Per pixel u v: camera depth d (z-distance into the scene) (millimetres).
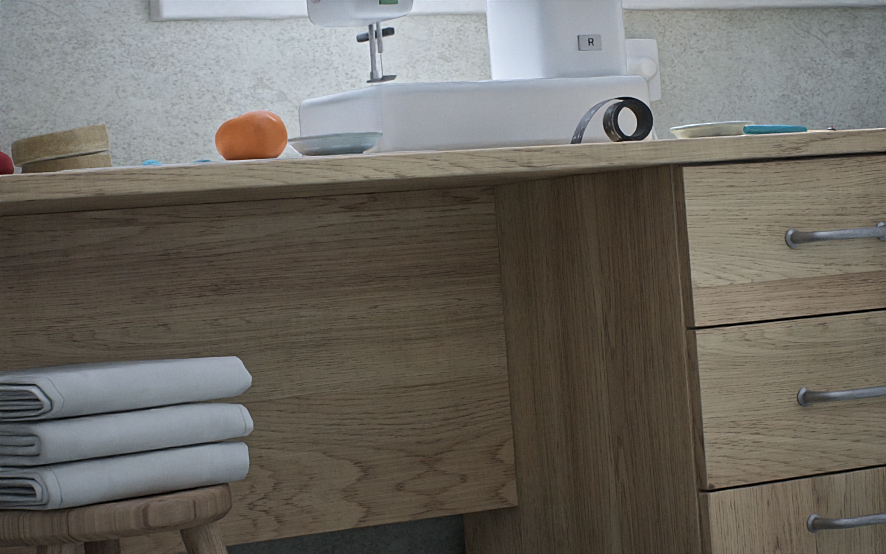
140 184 2320
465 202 2957
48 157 2606
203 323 2778
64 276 2695
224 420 2344
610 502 2816
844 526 2708
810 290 2744
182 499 2277
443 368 2933
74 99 2929
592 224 2809
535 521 2951
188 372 2321
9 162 2714
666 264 2696
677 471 2704
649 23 3354
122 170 2311
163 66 2989
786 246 2729
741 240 2698
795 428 2726
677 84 3374
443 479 2927
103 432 2240
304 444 2836
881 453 2787
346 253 2873
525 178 2793
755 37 3445
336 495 2854
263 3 3027
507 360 2979
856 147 2759
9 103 2887
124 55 2963
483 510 2955
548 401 2910
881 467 2787
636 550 2779
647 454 2749
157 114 2982
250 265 2810
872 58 3551
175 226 2765
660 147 2623
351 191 2774
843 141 2749
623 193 2754
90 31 2942
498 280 2976
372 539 3110
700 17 3398
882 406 2790
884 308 2989
